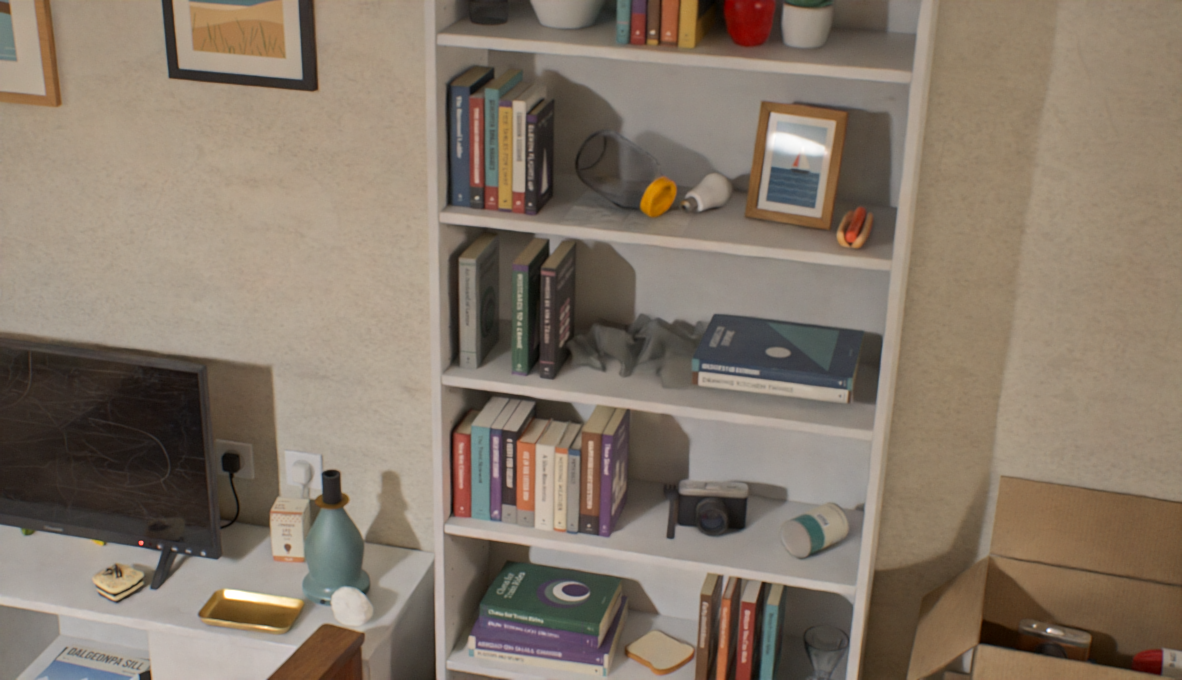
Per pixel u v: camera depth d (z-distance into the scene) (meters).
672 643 3.150
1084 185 2.740
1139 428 2.889
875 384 2.853
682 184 2.885
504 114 2.658
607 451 2.870
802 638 3.199
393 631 3.173
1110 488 2.949
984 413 2.952
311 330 3.244
